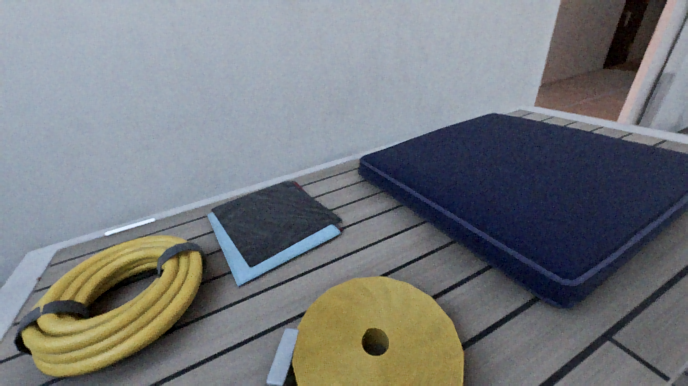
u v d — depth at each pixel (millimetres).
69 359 241
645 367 219
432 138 549
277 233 399
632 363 223
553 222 304
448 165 441
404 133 715
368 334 248
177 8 421
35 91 392
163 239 354
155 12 412
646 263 302
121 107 441
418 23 603
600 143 455
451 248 349
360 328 244
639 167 382
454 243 356
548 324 256
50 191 447
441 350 221
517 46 759
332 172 561
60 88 402
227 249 381
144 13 407
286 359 227
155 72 442
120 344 248
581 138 480
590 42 2750
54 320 257
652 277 286
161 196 524
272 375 218
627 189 342
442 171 426
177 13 423
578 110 2008
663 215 307
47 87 396
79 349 243
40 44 375
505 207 334
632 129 592
